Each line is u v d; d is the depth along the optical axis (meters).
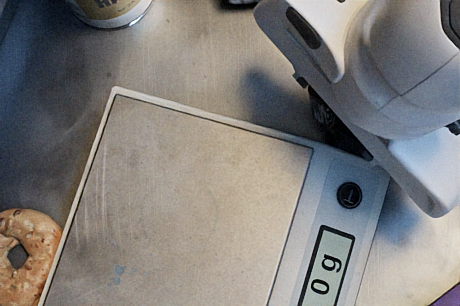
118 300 0.730
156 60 0.833
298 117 0.805
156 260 0.733
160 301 0.725
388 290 0.764
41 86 0.843
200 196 0.739
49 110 0.837
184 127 0.753
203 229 0.733
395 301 0.761
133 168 0.751
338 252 0.741
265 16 0.655
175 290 0.726
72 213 0.760
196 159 0.746
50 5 0.859
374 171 0.757
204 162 0.744
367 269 0.769
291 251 0.729
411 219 0.773
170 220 0.738
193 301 0.722
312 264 0.733
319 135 0.799
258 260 0.722
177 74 0.828
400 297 0.761
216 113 0.765
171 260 0.731
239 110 0.813
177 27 0.837
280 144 0.739
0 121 0.841
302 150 0.736
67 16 0.854
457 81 0.445
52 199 0.819
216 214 0.734
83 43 0.846
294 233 0.732
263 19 0.663
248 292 0.718
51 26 0.854
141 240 0.738
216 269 0.725
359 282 0.746
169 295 0.726
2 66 0.852
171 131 0.754
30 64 0.849
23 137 0.835
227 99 0.817
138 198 0.745
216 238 0.730
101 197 0.750
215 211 0.735
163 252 0.733
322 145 0.744
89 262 0.740
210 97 0.819
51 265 0.780
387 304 0.761
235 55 0.824
